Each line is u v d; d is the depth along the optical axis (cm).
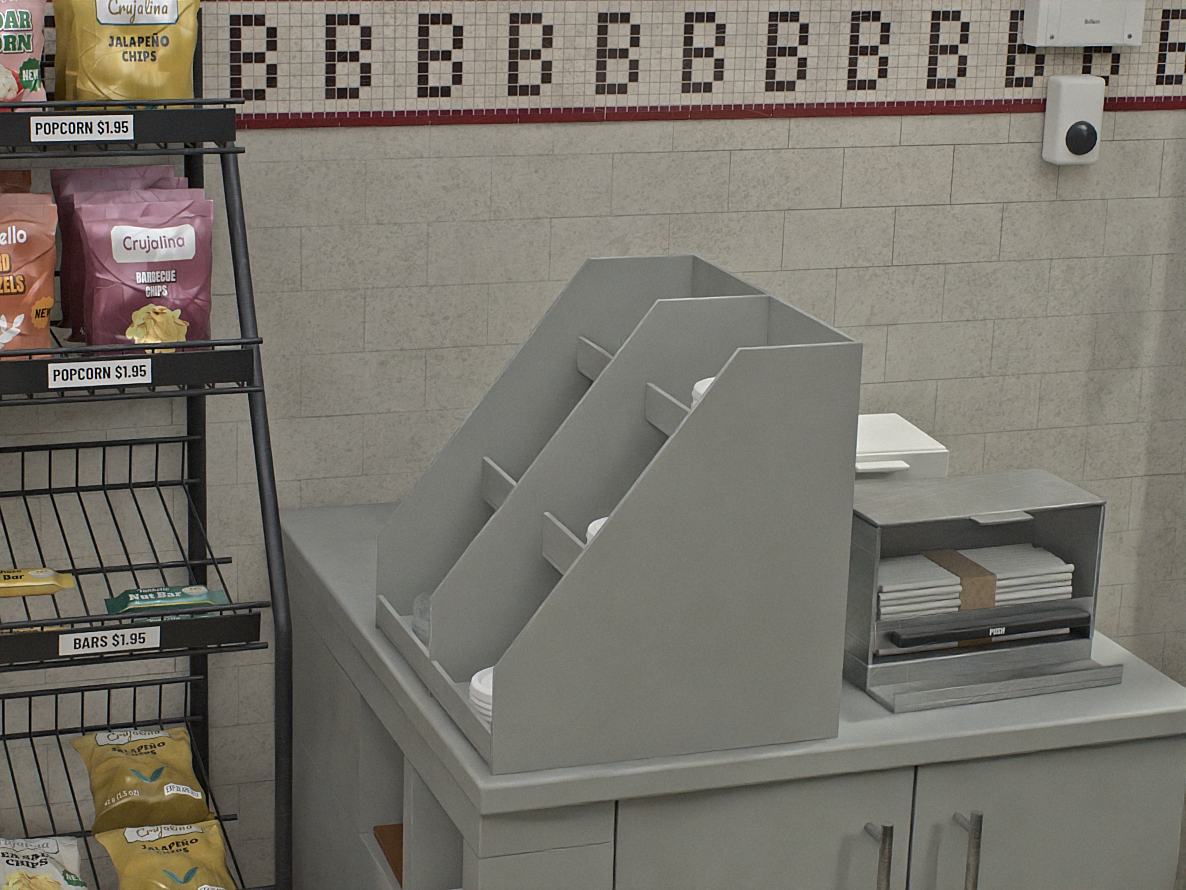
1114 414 338.3
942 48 314.8
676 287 263.7
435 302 301.3
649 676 229.7
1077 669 255.6
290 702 256.9
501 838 229.1
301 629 290.7
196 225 258.7
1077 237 329.0
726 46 304.9
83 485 292.7
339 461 302.6
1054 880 251.6
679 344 243.7
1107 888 254.1
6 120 249.1
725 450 226.2
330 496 303.4
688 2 301.7
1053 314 330.9
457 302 302.3
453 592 242.6
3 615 293.6
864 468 273.5
